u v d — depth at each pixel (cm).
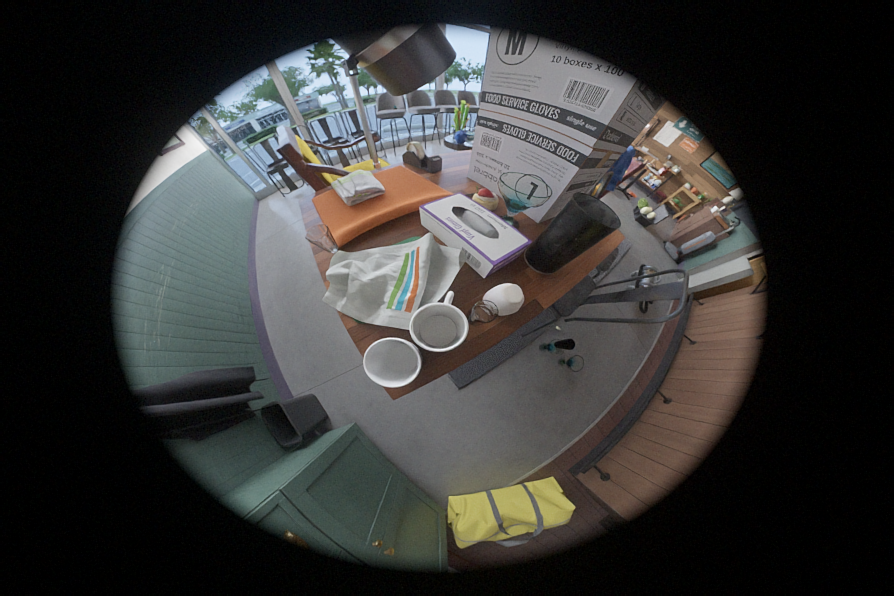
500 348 101.1
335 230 40.6
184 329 40.4
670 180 162.5
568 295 67.3
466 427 83.6
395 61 15.8
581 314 110.6
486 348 30.8
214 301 66.1
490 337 31.6
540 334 104.6
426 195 45.2
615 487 33.1
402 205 39.7
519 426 82.8
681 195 161.0
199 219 64.1
